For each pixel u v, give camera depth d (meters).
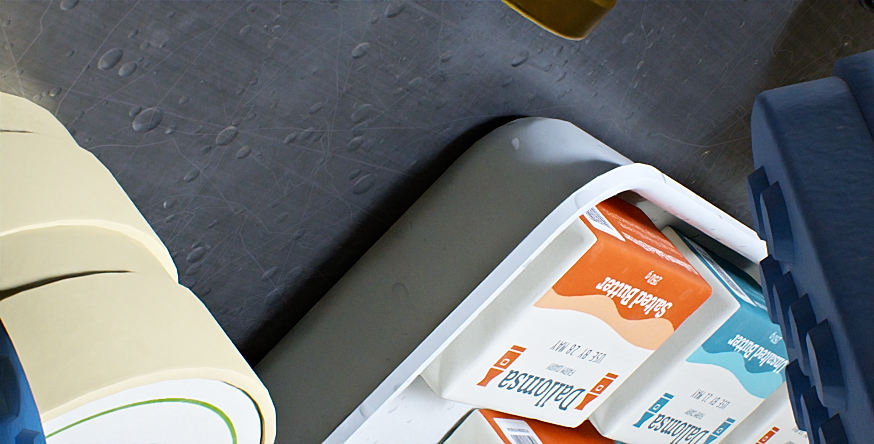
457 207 0.536
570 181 0.524
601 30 0.551
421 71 0.507
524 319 0.547
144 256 0.399
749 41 0.615
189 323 0.382
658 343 0.627
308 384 0.544
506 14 0.513
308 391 0.544
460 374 0.551
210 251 0.507
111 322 0.367
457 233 0.533
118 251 0.390
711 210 0.572
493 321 0.549
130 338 0.366
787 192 0.071
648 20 0.564
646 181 0.527
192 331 0.381
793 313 0.071
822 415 0.073
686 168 0.656
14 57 0.405
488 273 0.525
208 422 0.392
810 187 0.069
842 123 0.072
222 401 0.389
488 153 0.536
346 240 0.548
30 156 0.393
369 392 0.534
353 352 0.540
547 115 0.568
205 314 0.395
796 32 0.632
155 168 0.465
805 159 0.071
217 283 0.521
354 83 0.492
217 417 0.393
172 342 0.372
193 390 0.378
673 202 0.549
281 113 0.481
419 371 0.525
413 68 0.504
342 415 0.536
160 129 0.455
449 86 0.522
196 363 0.372
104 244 0.388
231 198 0.495
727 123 0.650
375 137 0.517
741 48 0.615
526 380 0.581
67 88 0.423
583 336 0.584
